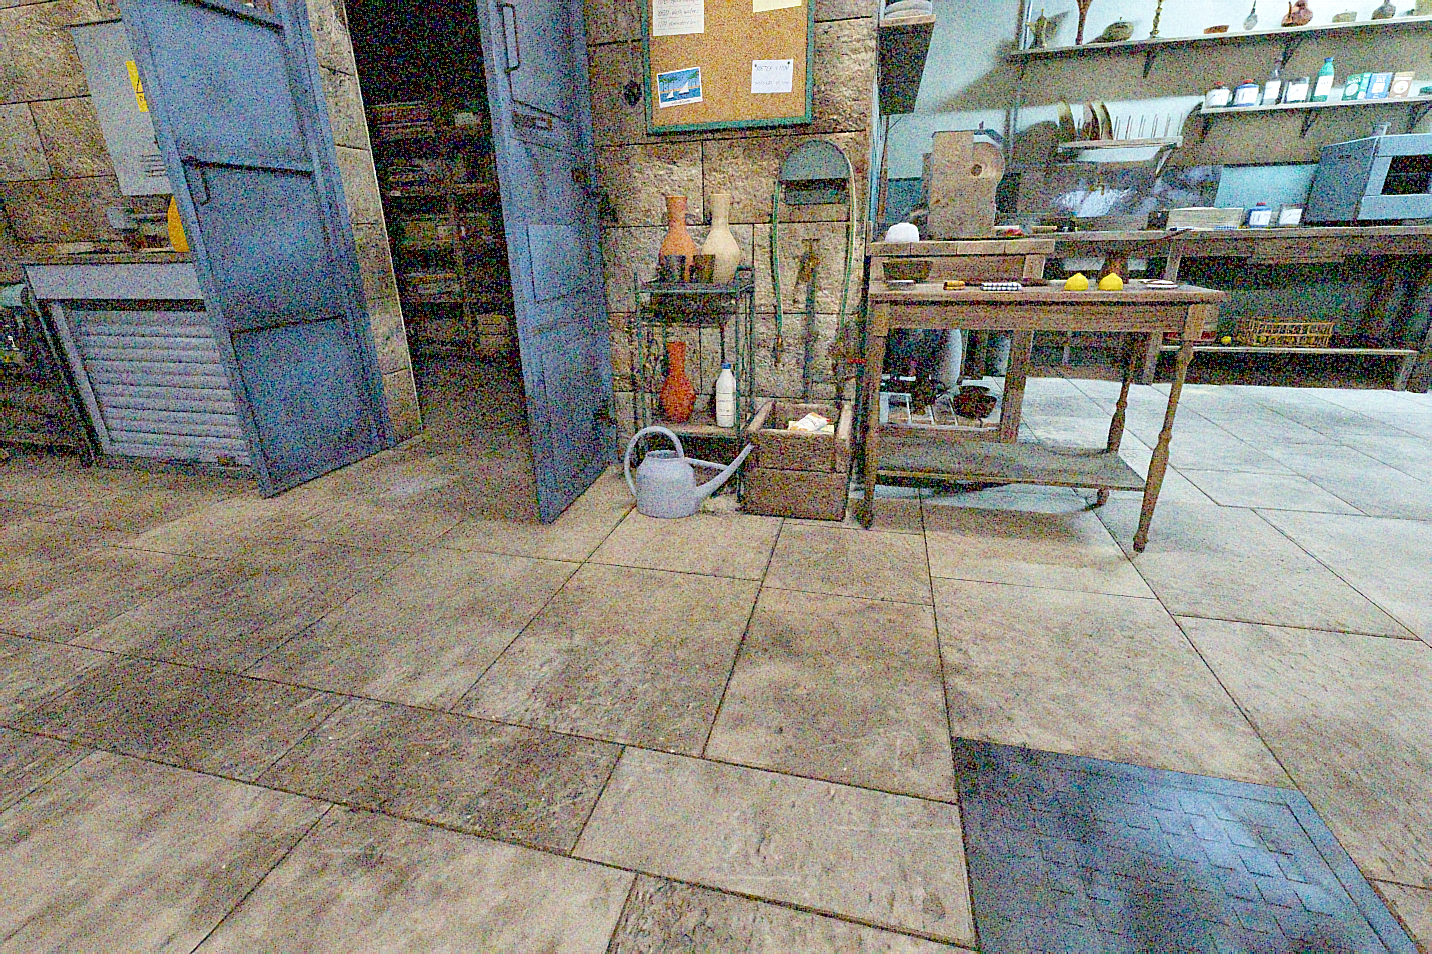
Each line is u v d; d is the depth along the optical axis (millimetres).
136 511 2345
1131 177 3957
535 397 1985
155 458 2672
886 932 883
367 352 2820
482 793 1118
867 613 1615
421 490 2467
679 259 2089
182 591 1794
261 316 2363
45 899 953
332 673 1438
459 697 1358
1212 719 1245
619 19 2127
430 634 1572
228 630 1607
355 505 2344
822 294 2268
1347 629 1508
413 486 2509
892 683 1364
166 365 2621
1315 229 3357
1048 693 1324
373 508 2318
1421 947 850
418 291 4949
